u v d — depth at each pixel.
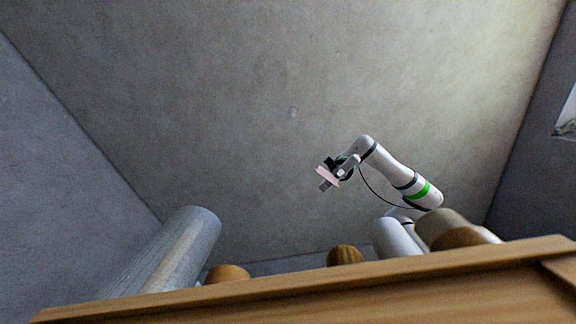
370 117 1.808
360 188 2.238
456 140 1.915
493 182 2.169
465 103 1.731
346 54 1.548
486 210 2.387
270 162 2.075
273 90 1.696
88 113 1.825
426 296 0.204
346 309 0.213
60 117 1.750
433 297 0.201
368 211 2.422
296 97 1.724
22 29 1.491
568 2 1.358
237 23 1.454
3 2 1.408
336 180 0.564
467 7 1.387
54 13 1.438
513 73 1.602
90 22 1.463
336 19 1.433
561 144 1.569
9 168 1.384
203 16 1.435
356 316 0.204
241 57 1.569
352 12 1.411
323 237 2.686
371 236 0.323
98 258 1.790
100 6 1.413
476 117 1.795
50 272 1.467
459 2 1.374
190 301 0.256
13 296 1.276
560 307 0.169
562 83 1.482
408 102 1.733
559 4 1.372
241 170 2.133
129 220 2.160
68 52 1.567
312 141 1.942
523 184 1.923
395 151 1.987
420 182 0.739
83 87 1.705
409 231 0.740
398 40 1.495
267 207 2.411
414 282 0.219
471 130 1.860
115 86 1.697
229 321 0.235
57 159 1.661
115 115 1.832
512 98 1.704
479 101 1.721
